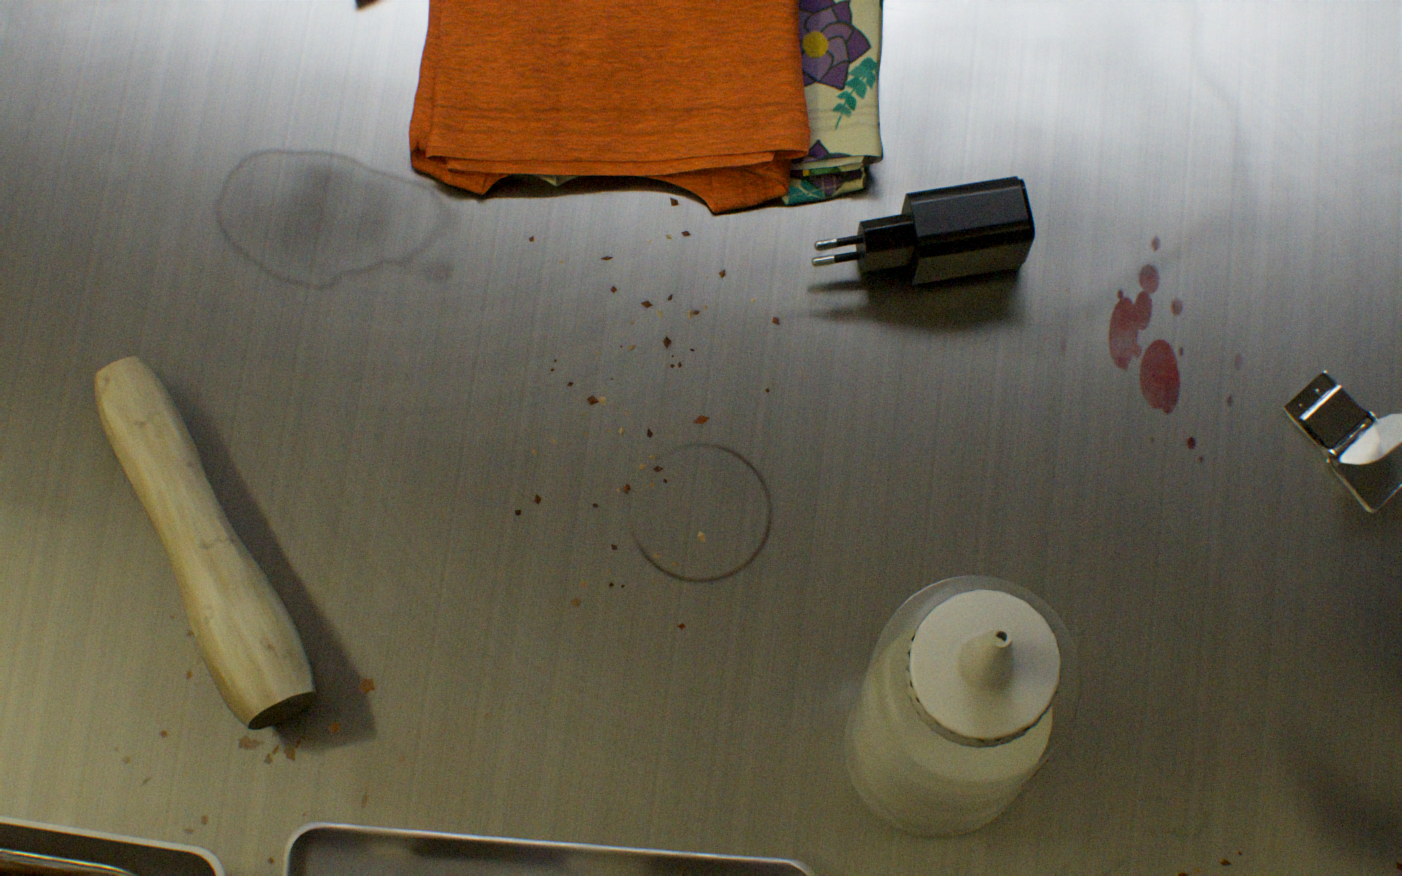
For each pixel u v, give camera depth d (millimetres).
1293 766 1039
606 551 1059
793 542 1061
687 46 1102
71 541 1056
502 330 1084
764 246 1095
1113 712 1044
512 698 1042
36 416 1071
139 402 1047
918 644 887
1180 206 1103
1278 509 1068
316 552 1057
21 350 1078
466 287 1088
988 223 1054
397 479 1066
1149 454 1073
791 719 1042
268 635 1016
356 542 1058
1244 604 1057
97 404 1056
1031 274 1094
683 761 1036
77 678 1041
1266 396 1081
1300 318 1090
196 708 1039
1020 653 886
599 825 1029
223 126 1107
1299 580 1060
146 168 1101
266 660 1011
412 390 1076
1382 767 1039
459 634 1049
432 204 1098
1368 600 1058
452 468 1067
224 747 1035
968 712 881
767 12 1101
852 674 1047
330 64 1115
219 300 1085
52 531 1057
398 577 1055
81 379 1075
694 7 1104
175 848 959
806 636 1051
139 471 1039
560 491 1065
